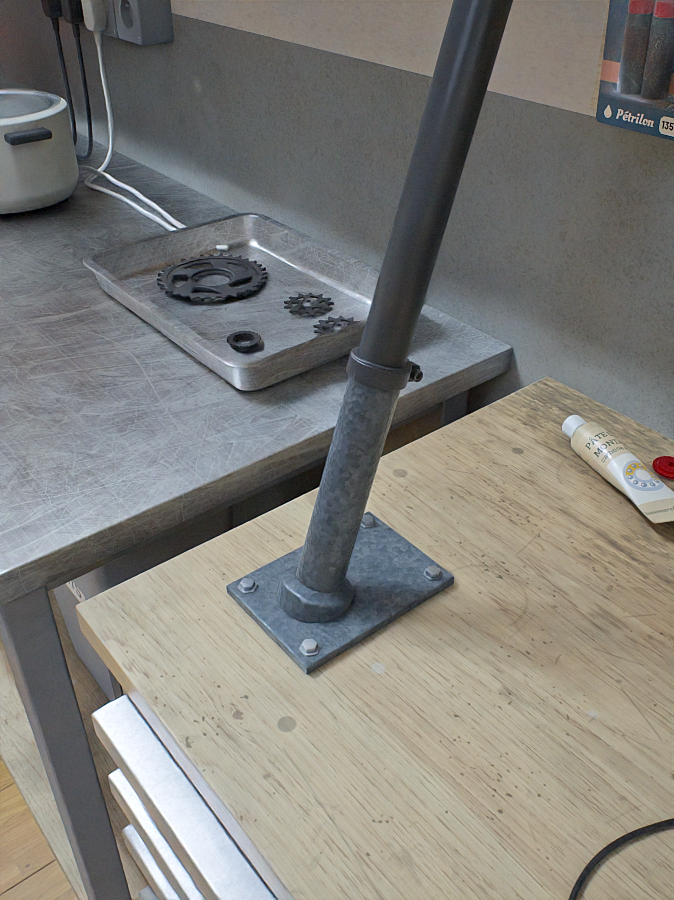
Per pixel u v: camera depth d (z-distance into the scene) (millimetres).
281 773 508
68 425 794
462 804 492
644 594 630
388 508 712
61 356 902
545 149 793
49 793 1231
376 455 560
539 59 763
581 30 720
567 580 642
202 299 987
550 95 768
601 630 601
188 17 1182
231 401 828
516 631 600
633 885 453
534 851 469
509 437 798
